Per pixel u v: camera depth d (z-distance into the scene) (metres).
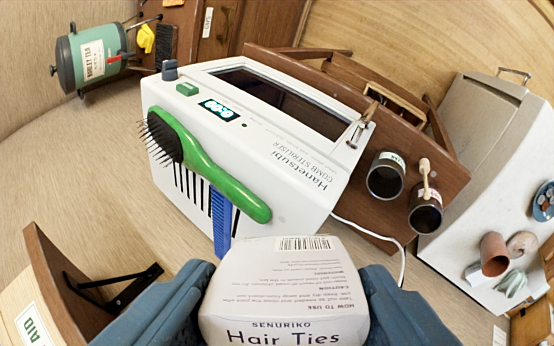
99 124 0.531
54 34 0.358
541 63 0.337
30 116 0.423
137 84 0.753
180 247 0.372
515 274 0.250
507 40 0.450
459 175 0.293
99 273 0.279
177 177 0.311
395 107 0.730
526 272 0.238
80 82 0.443
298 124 0.255
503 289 0.290
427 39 0.751
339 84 0.356
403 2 0.716
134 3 0.574
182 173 0.294
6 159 0.300
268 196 0.210
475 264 0.340
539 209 0.191
